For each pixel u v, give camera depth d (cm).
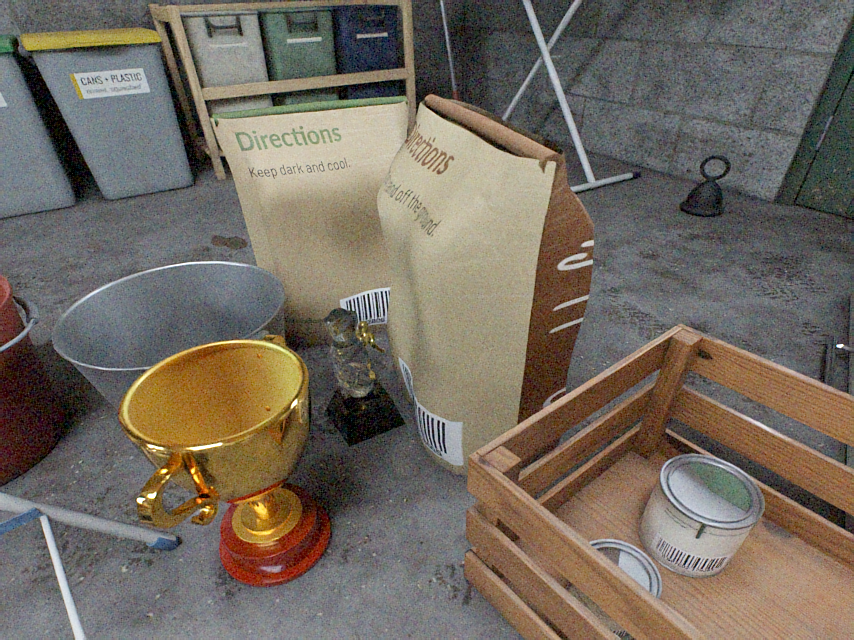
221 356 58.1
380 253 97.7
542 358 63.6
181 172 186.0
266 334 67.2
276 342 60.5
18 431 75.1
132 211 170.5
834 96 142.5
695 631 34.9
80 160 200.9
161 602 61.3
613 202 168.0
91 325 75.9
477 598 60.9
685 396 69.4
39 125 158.7
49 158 164.1
